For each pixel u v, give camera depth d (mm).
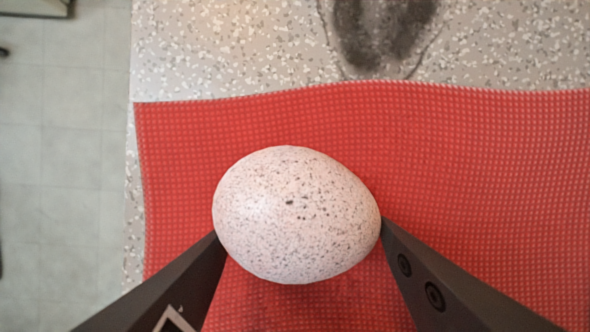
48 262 1059
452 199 124
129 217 126
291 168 71
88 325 53
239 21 121
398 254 79
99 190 1043
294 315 128
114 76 1019
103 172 1039
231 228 69
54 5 913
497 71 122
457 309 54
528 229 125
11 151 1035
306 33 121
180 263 73
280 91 121
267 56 122
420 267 67
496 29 121
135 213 126
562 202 124
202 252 79
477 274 126
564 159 123
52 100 1024
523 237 125
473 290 55
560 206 124
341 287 127
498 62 122
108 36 1011
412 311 75
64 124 1029
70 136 1032
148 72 122
